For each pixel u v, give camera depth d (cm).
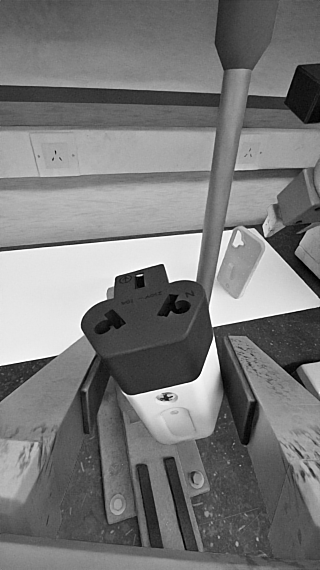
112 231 72.0
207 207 18.3
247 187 72.7
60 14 39.8
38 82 45.1
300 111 22.3
